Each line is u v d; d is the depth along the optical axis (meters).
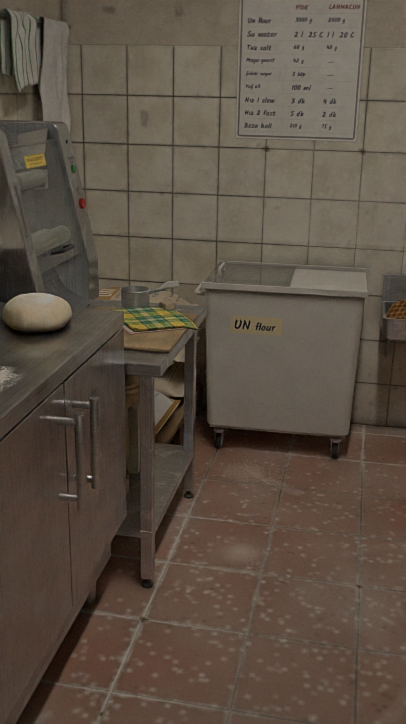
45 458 1.650
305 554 2.627
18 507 1.532
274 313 3.122
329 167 3.350
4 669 1.528
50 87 3.121
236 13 3.235
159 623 2.271
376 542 2.705
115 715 1.934
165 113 3.410
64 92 3.264
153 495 2.348
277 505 2.937
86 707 1.957
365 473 3.198
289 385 3.214
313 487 3.075
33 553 1.627
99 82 3.423
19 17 2.780
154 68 3.362
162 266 3.623
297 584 2.465
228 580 2.478
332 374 3.168
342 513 2.888
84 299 2.667
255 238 3.502
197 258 3.580
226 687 2.032
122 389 2.170
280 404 3.248
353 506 2.939
